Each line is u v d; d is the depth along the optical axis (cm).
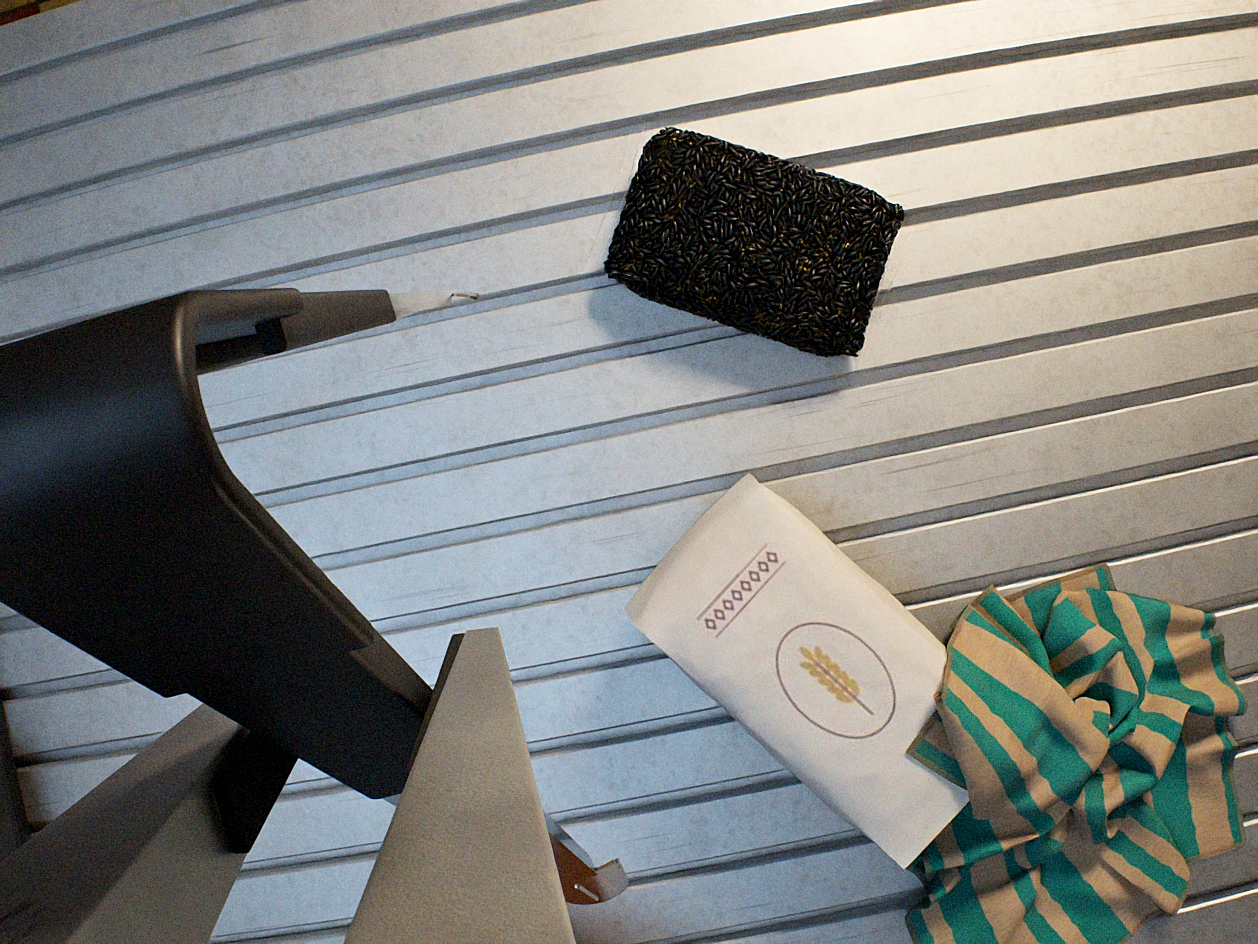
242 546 6.8
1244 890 58.0
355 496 59.9
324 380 60.2
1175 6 59.1
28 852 8.2
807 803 58.7
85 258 62.1
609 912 58.9
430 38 60.5
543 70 60.8
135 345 6.0
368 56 60.6
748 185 55.6
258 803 10.2
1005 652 53.7
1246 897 57.7
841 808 51.9
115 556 6.5
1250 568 58.2
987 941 56.6
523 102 60.2
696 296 56.4
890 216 57.0
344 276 60.3
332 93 60.6
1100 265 59.0
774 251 55.2
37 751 60.2
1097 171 59.0
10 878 7.8
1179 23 59.2
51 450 5.9
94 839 8.3
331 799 59.6
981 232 59.2
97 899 7.4
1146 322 59.9
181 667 8.2
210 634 7.8
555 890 7.1
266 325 9.2
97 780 60.0
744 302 55.9
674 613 52.3
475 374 60.1
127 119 61.0
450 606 59.7
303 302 10.3
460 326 60.0
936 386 59.0
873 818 51.5
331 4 60.7
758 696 51.6
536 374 61.0
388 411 60.0
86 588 6.7
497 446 60.7
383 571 59.8
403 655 59.6
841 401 59.2
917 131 59.4
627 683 59.2
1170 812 57.9
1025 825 55.6
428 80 60.4
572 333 59.8
